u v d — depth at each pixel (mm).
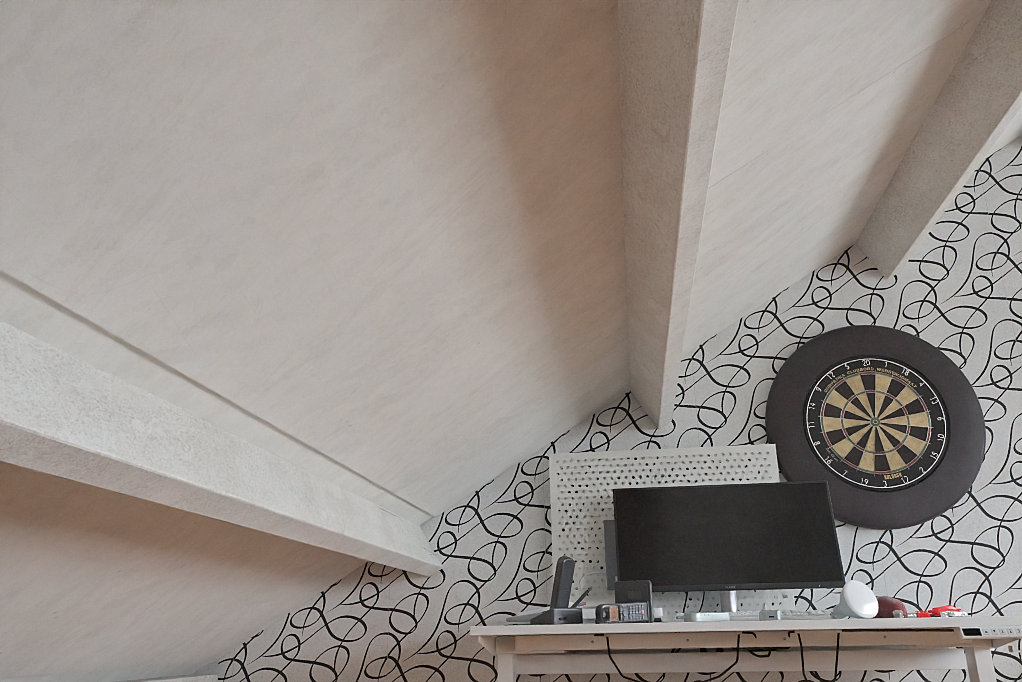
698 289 2449
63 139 841
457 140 1206
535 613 2411
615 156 1507
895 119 2179
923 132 2349
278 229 1147
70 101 810
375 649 2840
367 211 1227
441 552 2910
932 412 2790
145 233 1013
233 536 2013
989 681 2246
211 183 1005
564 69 1208
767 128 1776
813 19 1496
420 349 1724
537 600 2818
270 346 1388
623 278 2036
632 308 2173
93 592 1823
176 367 1286
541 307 1900
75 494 1433
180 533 1820
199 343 1267
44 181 870
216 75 880
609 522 2756
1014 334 2876
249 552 2171
